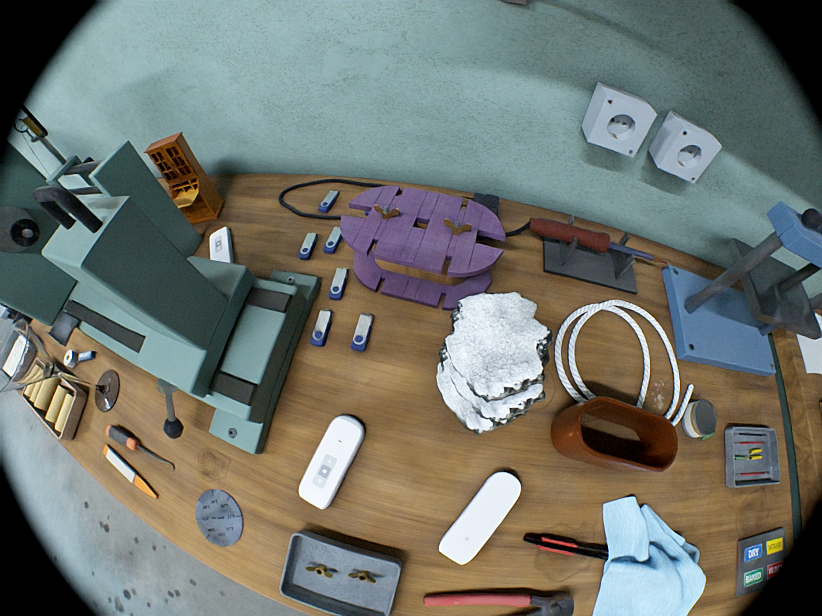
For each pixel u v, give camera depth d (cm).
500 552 27.0
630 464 24.6
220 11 25.3
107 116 41.4
